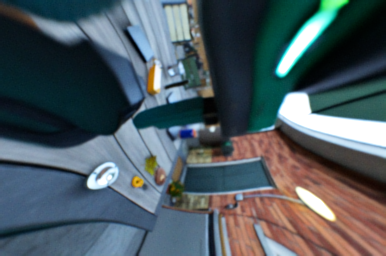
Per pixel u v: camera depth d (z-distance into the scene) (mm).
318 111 824
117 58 50
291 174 1560
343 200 1317
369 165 1490
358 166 1542
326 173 1535
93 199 155
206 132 2760
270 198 1335
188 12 1961
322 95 809
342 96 758
